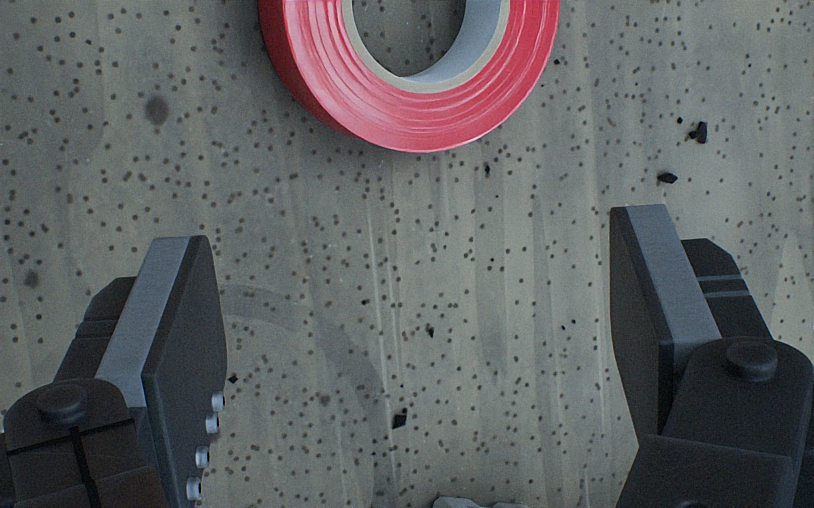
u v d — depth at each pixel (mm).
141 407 135
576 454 355
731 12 349
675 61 345
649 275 145
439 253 326
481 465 343
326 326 317
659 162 348
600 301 349
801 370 123
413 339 328
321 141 308
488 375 339
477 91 301
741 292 148
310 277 313
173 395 142
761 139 361
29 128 280
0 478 126
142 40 286
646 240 153
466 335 334
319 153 308
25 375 289
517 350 341
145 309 147
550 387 347
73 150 284
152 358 137
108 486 106
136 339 141
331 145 309
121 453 119
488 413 341
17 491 115
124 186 290
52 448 121
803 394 119
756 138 360
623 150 343
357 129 290
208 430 158
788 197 369
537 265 339
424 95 295
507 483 347
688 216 356
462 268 330
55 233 286
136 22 285
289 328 313
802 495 122
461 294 331
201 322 159
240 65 296
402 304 324
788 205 369
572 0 328
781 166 366
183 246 161
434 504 336
